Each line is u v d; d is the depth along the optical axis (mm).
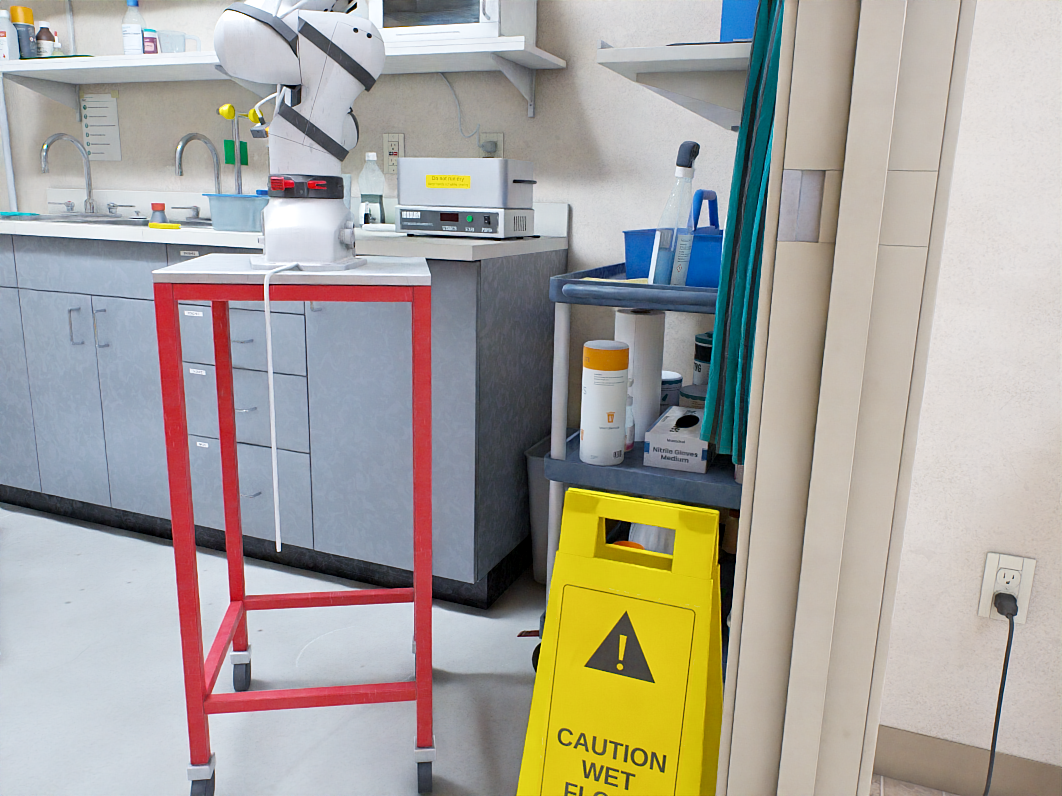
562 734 1113
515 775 1483
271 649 1869
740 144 1051
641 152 2207
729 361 1095
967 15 643
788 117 702
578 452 1744
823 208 705
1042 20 1196
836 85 683
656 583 1073
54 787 1422
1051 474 1310
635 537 2017
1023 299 1276
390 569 2161
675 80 1191
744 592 805
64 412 2388
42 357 2375
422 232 2052
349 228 1349
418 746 1408
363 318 1948
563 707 1113
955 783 1461
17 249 2325
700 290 1426
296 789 1433
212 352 2138
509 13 2027
